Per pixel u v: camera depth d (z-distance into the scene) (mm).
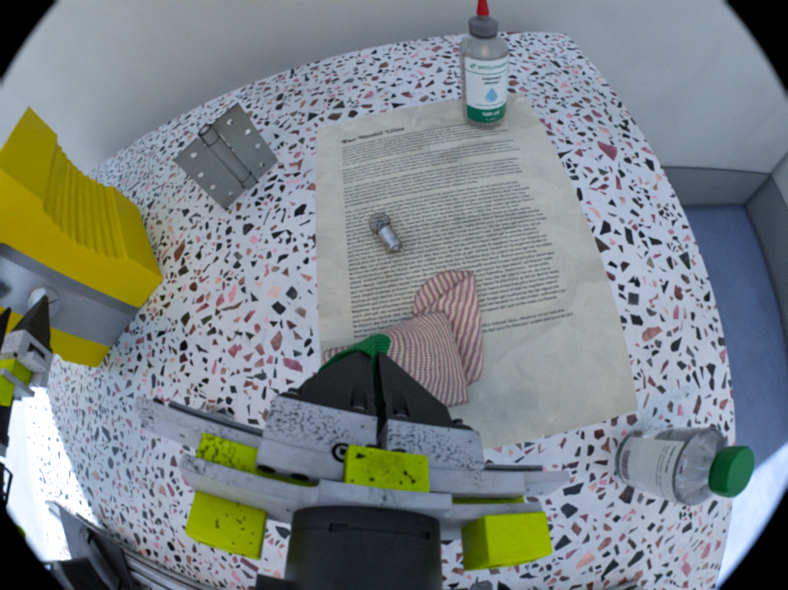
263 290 360
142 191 489
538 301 300
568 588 195
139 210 471
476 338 288
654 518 200
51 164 241
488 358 292
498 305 306
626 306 279
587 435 249
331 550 80
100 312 335
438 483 111
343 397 139
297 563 79
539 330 291
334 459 109
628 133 344
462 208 347
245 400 320
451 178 363
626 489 221
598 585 188
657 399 242
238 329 350
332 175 396
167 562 262
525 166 351
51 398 388
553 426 259
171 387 342
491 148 368
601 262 299
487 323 303
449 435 132
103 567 220
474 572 224
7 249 175
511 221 332
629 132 344
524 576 212
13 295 202
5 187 144
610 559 197
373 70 463
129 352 374
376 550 80
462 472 118
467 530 107
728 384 221
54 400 385
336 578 72
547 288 302
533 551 90
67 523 259
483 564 88
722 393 220
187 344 357
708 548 157
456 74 427
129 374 362
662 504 203
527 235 324
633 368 259
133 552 266
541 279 306
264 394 319
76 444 344
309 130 436
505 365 287
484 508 107
